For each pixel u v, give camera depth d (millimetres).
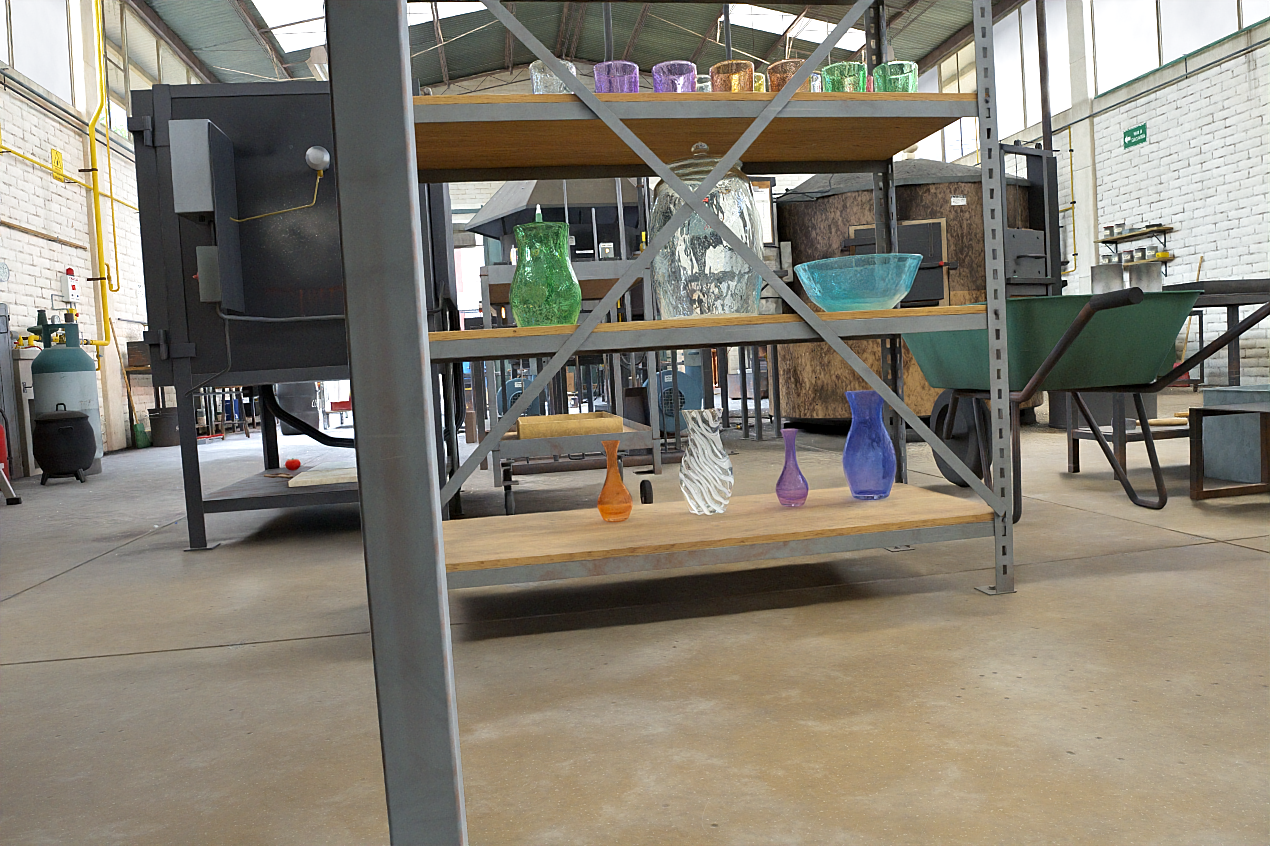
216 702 1332
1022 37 10774
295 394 8864
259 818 959
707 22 13071
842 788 958
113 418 8133
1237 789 886
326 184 2669
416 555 466
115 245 8004
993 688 1213
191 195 2405
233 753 1139
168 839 919
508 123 1606
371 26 448
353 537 2732
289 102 2639
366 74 449
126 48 9129
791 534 1608
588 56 15115
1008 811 883
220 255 2432
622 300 7370
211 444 8141
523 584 1995
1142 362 2279
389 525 463
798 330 1589
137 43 10466
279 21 11052
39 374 5404
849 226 4877
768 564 2049
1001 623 1498
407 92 456
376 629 465
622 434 2869
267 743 1167
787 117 1567
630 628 1609
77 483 5032
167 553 2624
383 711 467
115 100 11593
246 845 902
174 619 1842
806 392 5224
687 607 1727
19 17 6958
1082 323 1940
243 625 1769
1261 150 7409
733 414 8007
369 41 448
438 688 472
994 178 1632
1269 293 2993
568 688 1320
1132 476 3007
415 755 471
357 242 453
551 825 917
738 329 1570
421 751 472
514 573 1528
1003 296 1648
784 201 4876
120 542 2870
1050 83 10322
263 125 2630
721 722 1160
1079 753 998
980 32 1613
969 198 4791
